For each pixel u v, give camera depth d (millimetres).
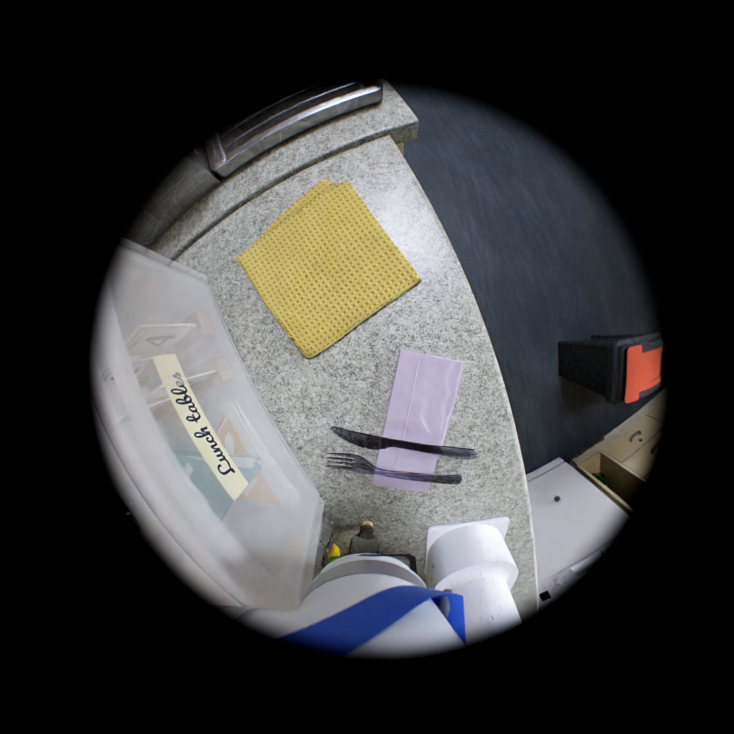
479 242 1032
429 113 889
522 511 288
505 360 1133
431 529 291
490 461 274
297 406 272
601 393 776
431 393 256
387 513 295
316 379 265
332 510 299
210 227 242
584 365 884
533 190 948
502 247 1029
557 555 670
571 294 1044
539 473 1182
